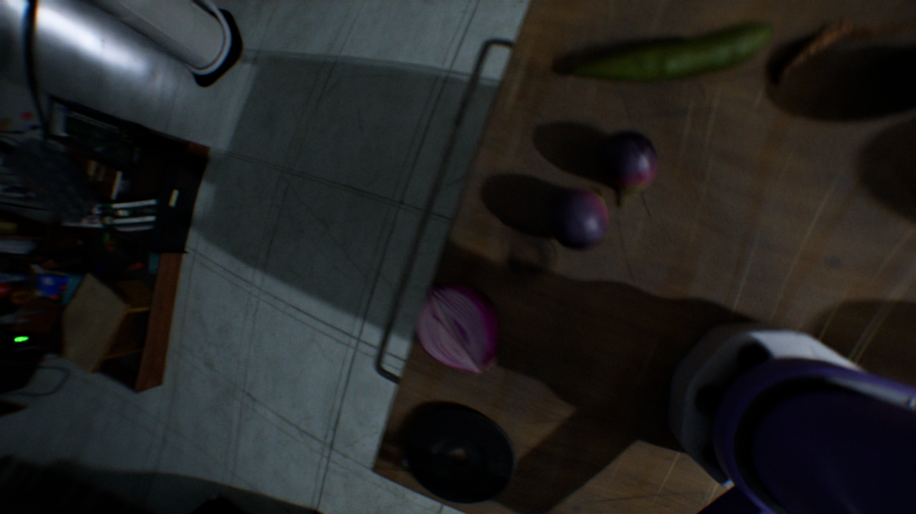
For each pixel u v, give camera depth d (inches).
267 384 55.94
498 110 13.74
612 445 12.93
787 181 11.24
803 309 11.20
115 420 66.73
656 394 12.55
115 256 64.00
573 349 13.29
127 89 64.18
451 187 48.16
